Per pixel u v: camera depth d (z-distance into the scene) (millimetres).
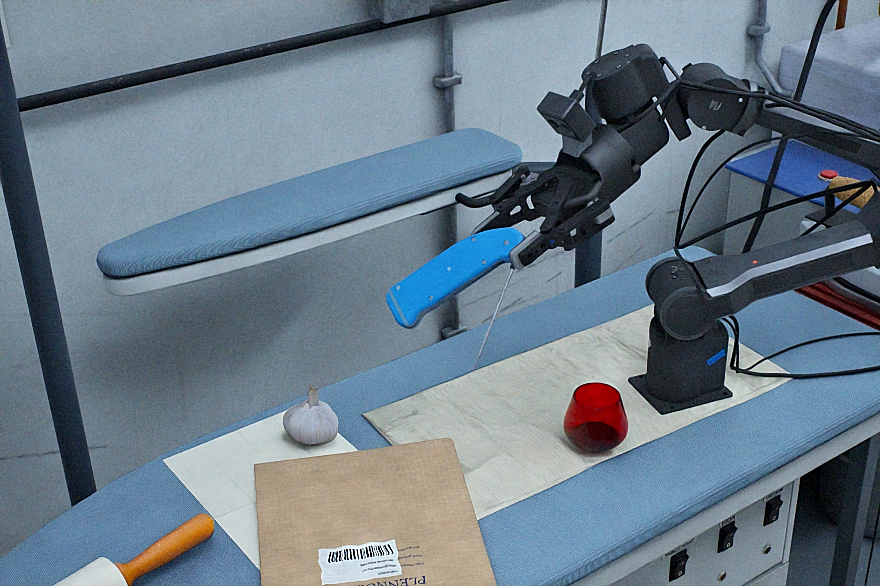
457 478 1255
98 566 1085
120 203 1535
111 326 1595
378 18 1623
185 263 1371
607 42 1935
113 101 1478
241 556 1168
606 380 1421
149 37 1474
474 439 1324
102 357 1605
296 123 1646
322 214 1437
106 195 1519
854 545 2043
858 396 1380
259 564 1157
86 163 1487
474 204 1529
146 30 1468
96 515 1230
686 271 1331
